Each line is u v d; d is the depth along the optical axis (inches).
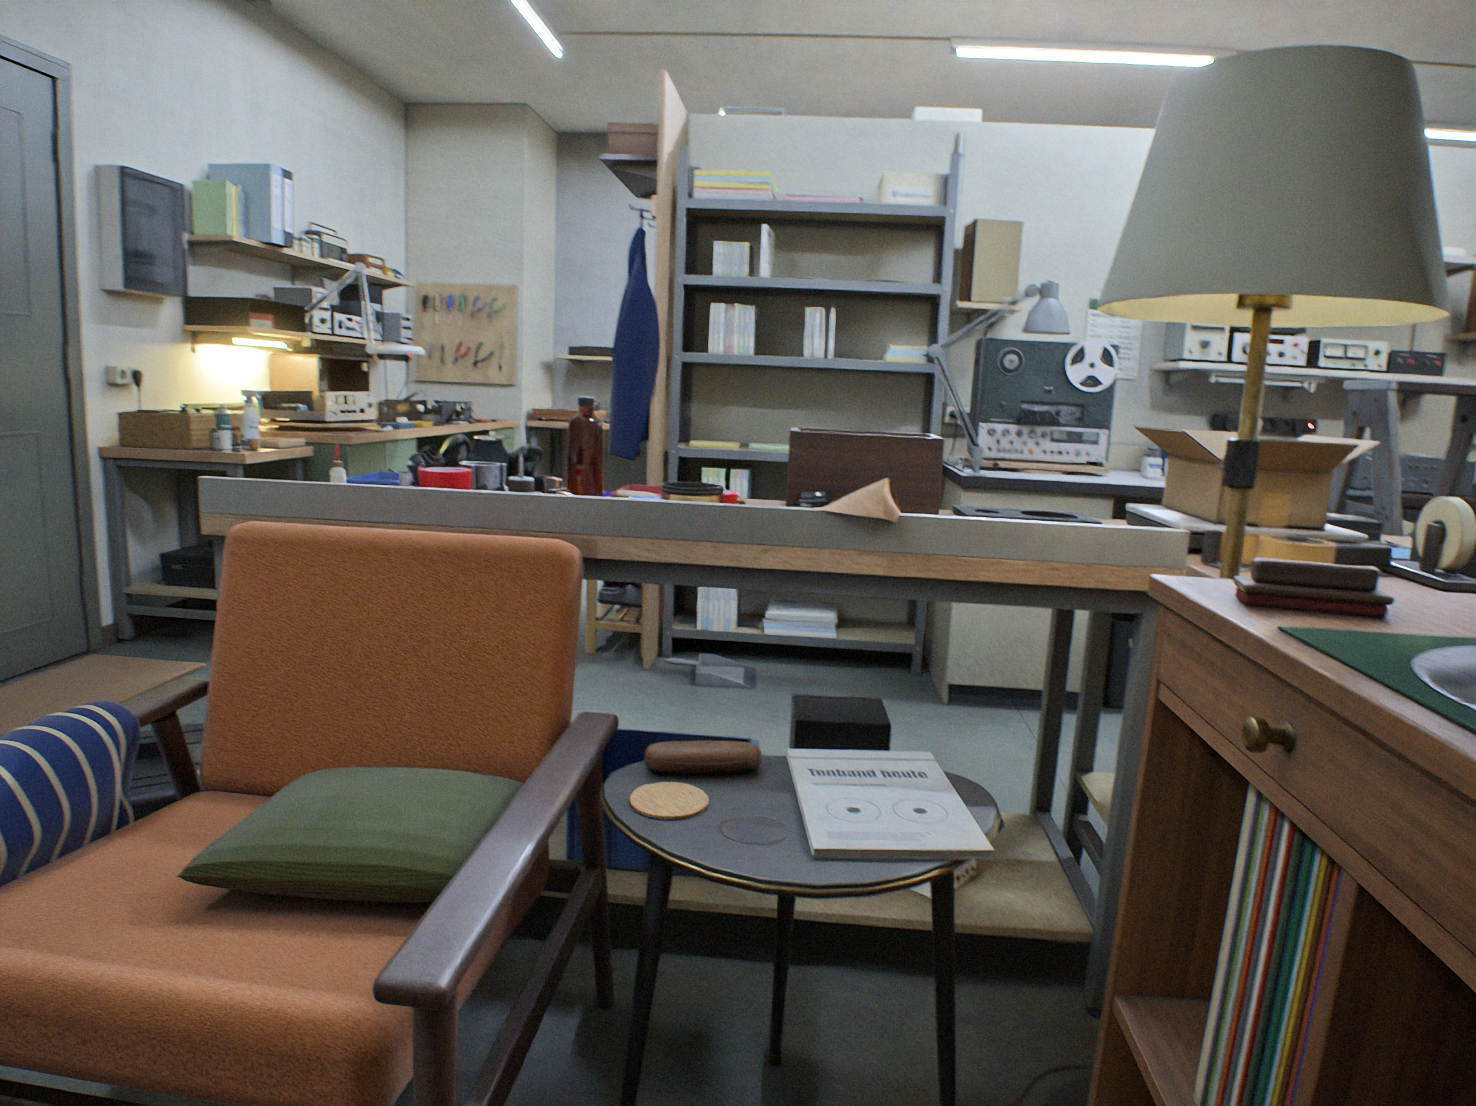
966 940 70.63
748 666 138.96
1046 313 114.01
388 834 40.46
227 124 153.23
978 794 48.58
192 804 51.17
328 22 167.50
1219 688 30.06
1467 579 52.19
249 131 159.41
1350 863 22.22
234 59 153.41
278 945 36.58
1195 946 37.53
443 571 54.17
